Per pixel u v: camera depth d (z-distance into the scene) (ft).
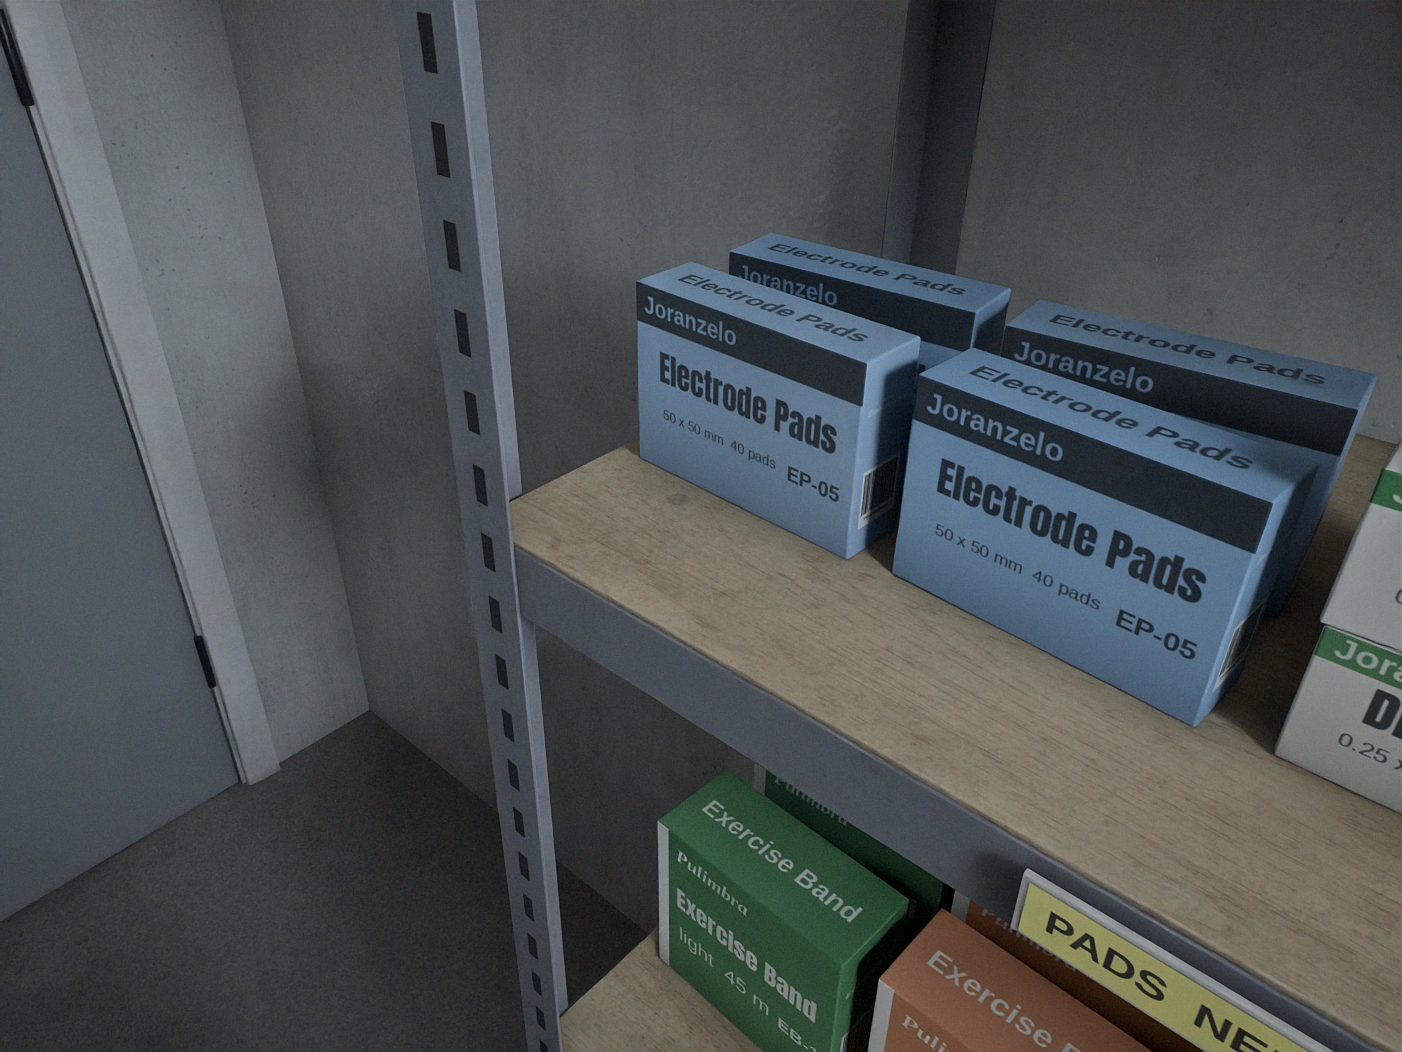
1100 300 2.236
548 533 1.702
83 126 3.859
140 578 4.707
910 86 2.232
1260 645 1.475
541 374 3.656
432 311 3.955
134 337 4.256
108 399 4.322
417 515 4.688
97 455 4.372
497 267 1.595
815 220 2.637
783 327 1.566
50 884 4.946
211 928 4.826
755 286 1.707
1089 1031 2.012
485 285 1.441
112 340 4.222
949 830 1.262
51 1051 4.357
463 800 5.452
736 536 1.697
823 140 2.531
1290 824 1.211
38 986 4.597
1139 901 1.124
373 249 4.057
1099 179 2.140
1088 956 1.158
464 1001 4.525
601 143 3.026
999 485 1.406
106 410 4.332
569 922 4.847
